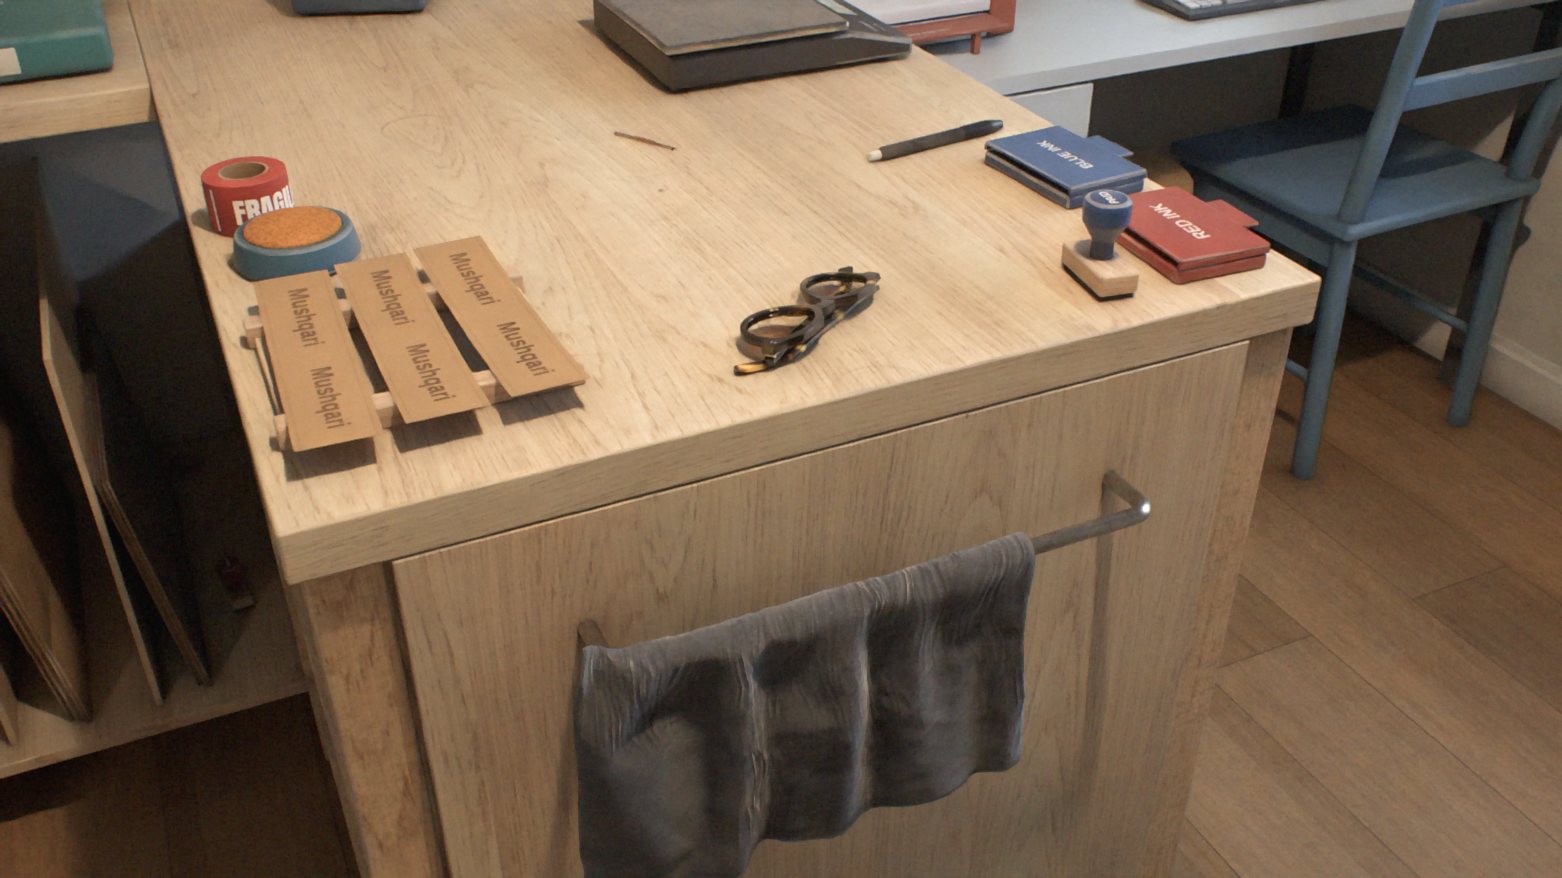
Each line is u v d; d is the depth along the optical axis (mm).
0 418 1806
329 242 979
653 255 1013
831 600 865
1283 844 1715
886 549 933
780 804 934
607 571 843
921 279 980
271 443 809
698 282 977
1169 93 2693
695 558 867
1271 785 1794
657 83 1320
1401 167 2314
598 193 1106
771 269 994
